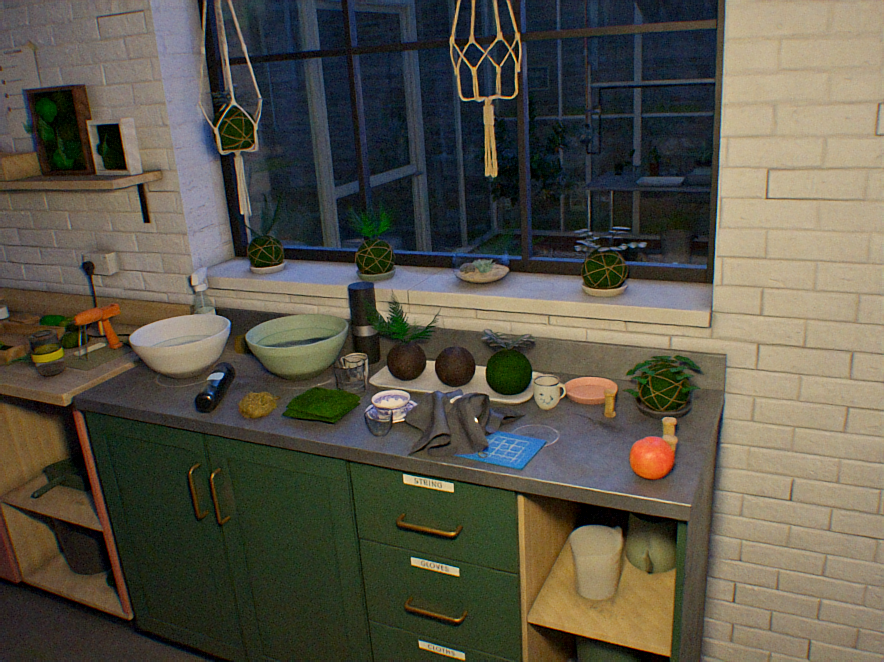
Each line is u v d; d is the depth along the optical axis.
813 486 1.841
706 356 1.828
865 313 1.665
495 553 1.642
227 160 2.532
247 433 1.817
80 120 2.367
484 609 1.708
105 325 2.378
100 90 2.400
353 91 2.253
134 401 2.009
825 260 1.667
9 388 2.186
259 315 2.388
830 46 1.529
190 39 2.370
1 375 2.259
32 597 2.676
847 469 1.792
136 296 2.632
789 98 1.593
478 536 1.646
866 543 1.830
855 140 1.565
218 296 2.470
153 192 2.446
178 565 2.143
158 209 2.458
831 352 1.724
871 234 1.612
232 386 2.066
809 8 1.523
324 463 1.763
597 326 1.947
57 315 2.696
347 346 2.280
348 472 1.747
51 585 2.546
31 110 2.432
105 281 2.676
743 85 1.623
